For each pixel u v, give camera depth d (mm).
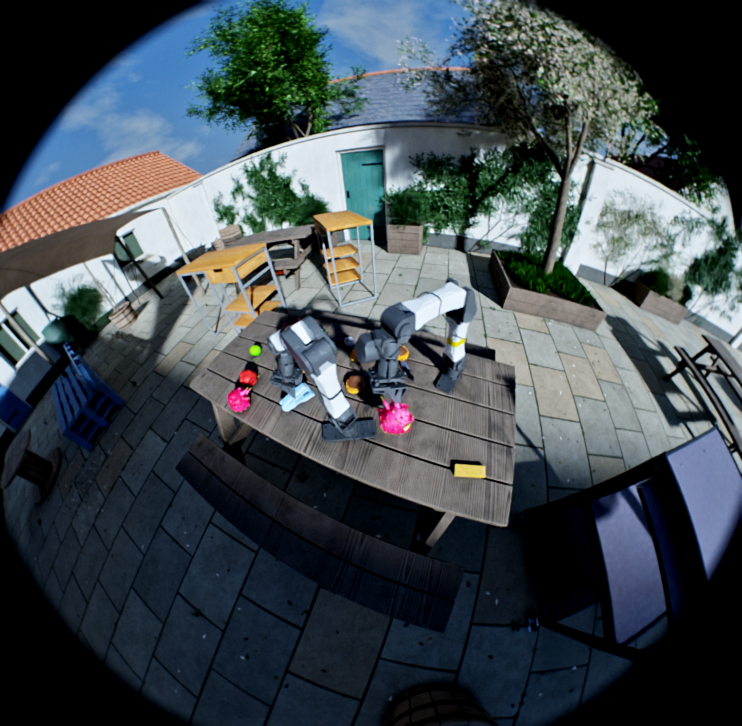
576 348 1967
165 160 4463
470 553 973
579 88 661
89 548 755
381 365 585
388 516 1180
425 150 2747
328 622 770
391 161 3045
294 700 418
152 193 3854
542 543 795
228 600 801
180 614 667
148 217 4026
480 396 851
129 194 3377
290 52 1797
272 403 902
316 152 3153
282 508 856
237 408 834
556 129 1470
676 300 2020
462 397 857
